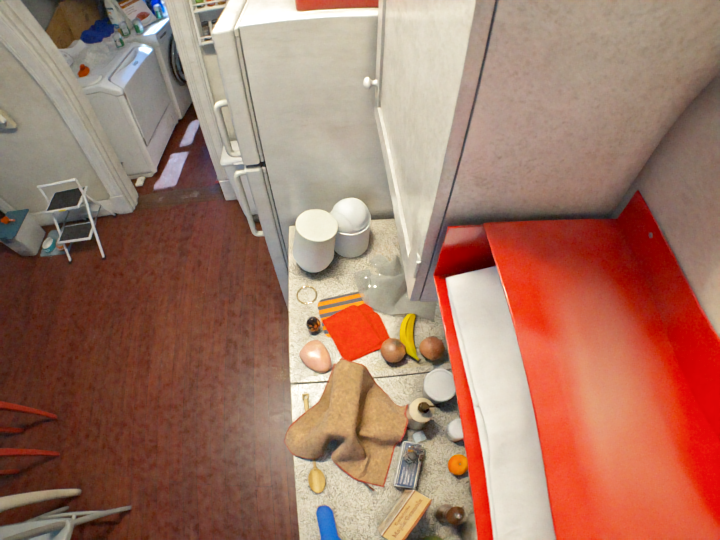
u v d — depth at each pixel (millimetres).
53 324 2158
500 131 403
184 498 1666
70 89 1760
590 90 349
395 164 826
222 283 2365
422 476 993
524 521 407
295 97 1009
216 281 2372
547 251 495
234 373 2063
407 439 1052
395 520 770
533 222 521
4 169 2106
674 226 409
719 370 346
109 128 2414
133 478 1692
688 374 386
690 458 340
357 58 922
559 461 350
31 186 2271
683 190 387
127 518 1573
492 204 513
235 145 2226
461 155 435
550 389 395
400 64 659
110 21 2649
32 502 1362
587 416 375
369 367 1170
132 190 2656
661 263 435
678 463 337
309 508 940
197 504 1655
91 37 2497
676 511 314
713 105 338
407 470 964
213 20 1567
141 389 1976
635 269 482
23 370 1969
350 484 981
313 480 982
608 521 310
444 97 407
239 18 845
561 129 400
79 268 2407
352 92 1015
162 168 2934
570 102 365
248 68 908
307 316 1257
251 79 939
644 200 462
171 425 1879
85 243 2528
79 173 2273
